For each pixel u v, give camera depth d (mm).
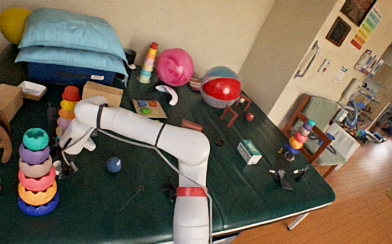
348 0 1652
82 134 629
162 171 999
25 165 513
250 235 1527
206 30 2154
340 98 2569
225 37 2283
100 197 761
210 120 1571
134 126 574
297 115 2176
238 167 1262
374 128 5317
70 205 683
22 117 875
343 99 2622
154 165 1009
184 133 560
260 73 2336
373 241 2009
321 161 1957
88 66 1120
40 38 931
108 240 657
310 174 1537
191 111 1574
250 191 1131
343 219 2121
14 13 1173
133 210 776
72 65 1082
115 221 712
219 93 1611
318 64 2034
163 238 757
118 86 1432
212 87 1614
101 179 823
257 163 1374
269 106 2198
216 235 921
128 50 1493
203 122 1510
